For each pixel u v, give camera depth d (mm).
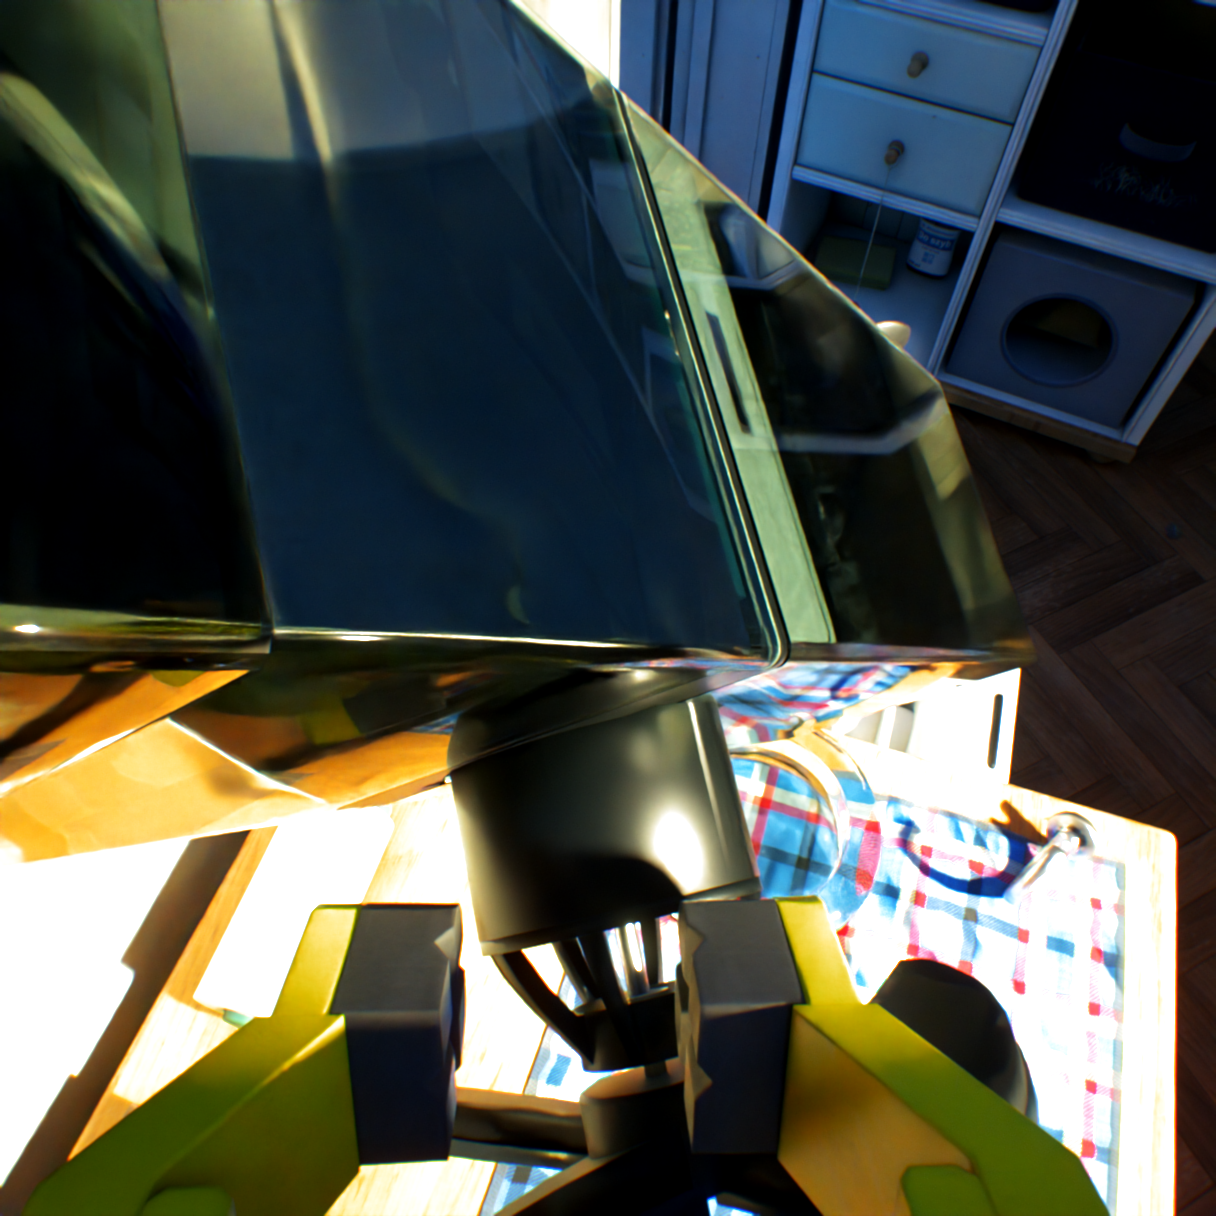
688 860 115
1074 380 1782
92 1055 461
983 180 1558
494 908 118
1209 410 1968
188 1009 454
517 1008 457
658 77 1661
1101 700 1593
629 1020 115
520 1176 419
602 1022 119
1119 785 1511
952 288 2024
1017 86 1435
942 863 499
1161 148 1412
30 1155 434
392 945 92
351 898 451
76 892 415
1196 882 1428
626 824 114
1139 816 1483
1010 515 1804
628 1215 77
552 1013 119
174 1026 450
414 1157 91
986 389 1861
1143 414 1736
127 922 459
